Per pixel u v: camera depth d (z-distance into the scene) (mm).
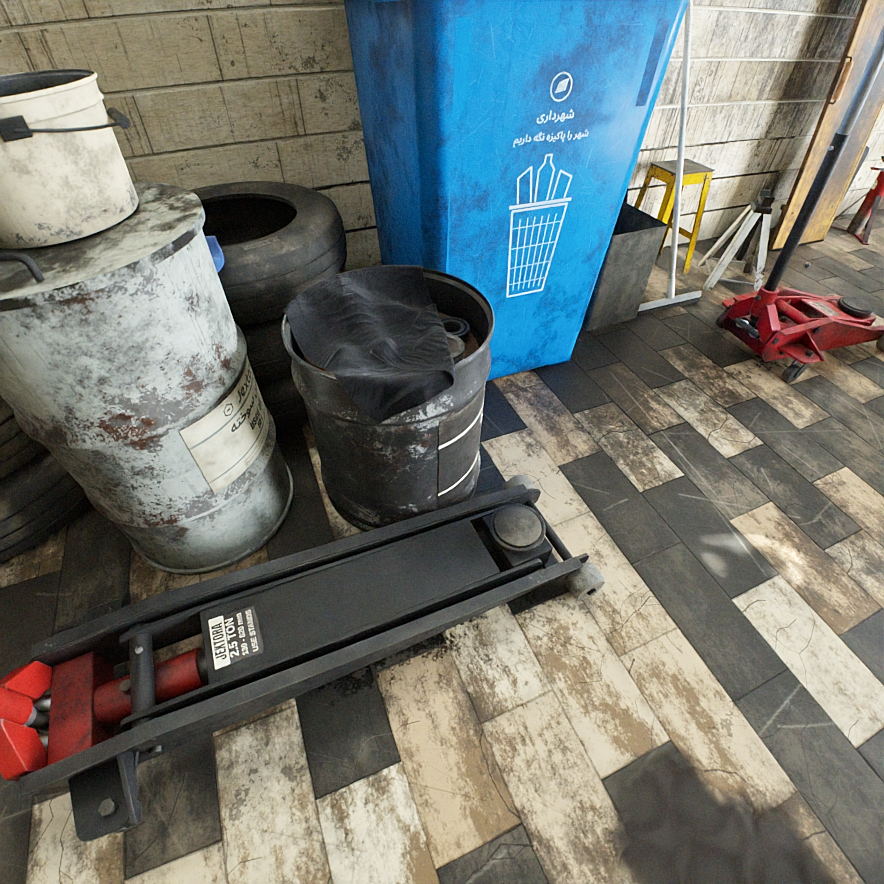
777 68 1664
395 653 866
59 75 610
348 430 811
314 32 1116
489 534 947
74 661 735
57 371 579
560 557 1006
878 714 782
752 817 687
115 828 603
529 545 886
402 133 934
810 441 1248
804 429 1280
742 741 761
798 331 1339
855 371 1467
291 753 751
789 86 1738
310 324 869
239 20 1046
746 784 718
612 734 772
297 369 804
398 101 898
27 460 923
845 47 1583
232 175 1263
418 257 1093
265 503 976
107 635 739
